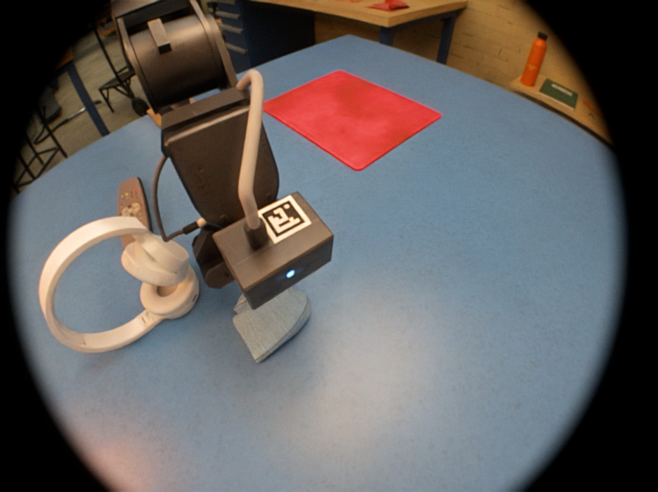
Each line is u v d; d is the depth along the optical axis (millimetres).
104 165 605
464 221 443
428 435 275
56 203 540
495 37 1339
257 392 312
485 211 454
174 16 194
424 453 266
